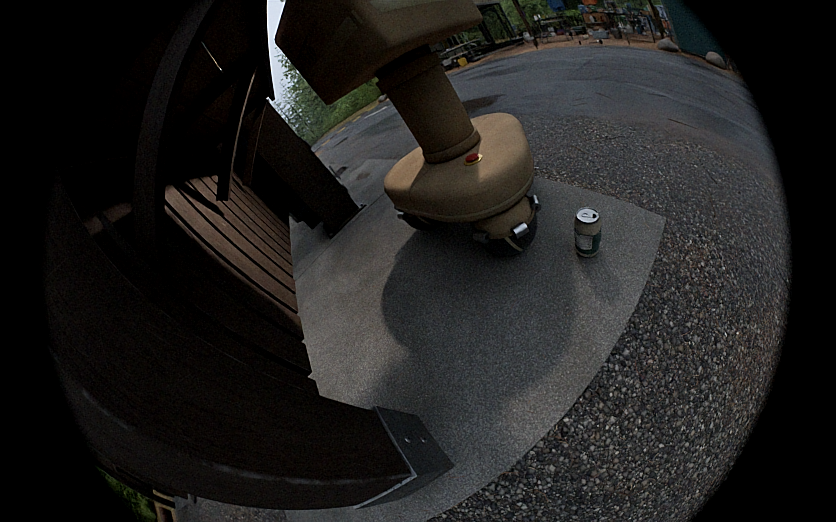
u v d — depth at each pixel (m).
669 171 0.409
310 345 0.822
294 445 0.166
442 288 0.667
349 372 0.644
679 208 0.347
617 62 1.107
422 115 0.480
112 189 0.124
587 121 0.789
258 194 1.121
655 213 0.400
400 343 0.621
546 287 0.495
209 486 0.077
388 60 0.345
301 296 1.106
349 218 1.355
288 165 1.072
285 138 1.000
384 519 0.303
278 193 1.409
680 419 0.147
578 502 0.179
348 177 2.105
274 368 0.318
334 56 0.322
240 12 0.168
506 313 0.514
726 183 0.210
